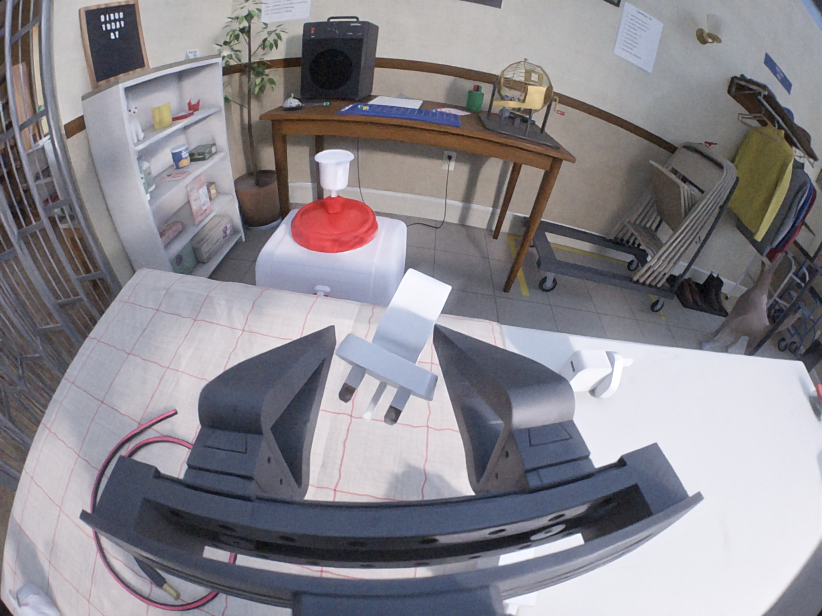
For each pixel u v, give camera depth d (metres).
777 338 1.680
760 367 0.321
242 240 1.544
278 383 0.076
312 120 0.989
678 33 0.819
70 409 0.156
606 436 0.236
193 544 0.055
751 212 1.082
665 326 1.509
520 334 0.317
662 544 0.152
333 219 0.763
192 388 0.218
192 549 0.053
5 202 0.282
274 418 0.073
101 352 0.212
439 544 0.054
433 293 0.136
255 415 0.065
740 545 0.120
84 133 0.529
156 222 1.074
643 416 0.252
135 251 0.909
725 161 0.920
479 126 1.039
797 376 0.312
